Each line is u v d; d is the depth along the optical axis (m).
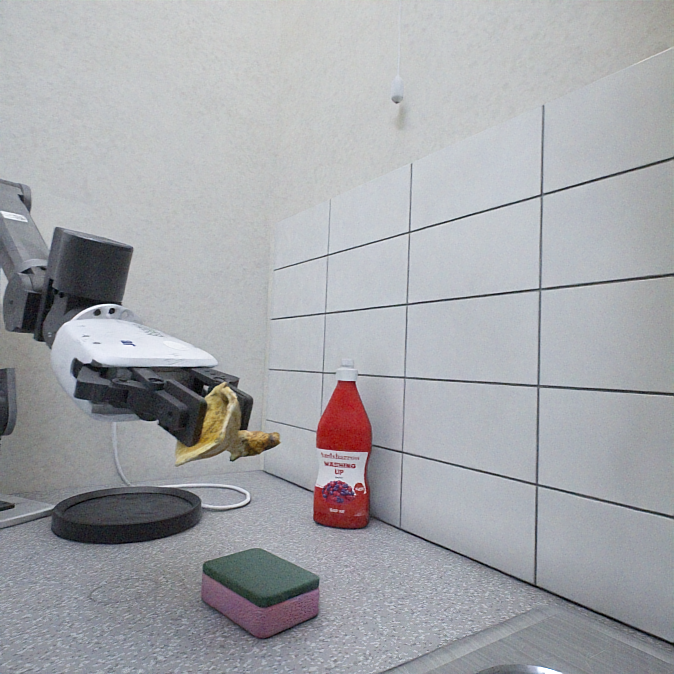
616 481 0.444
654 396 0.423
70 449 0.822
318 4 0.950
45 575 0.485
